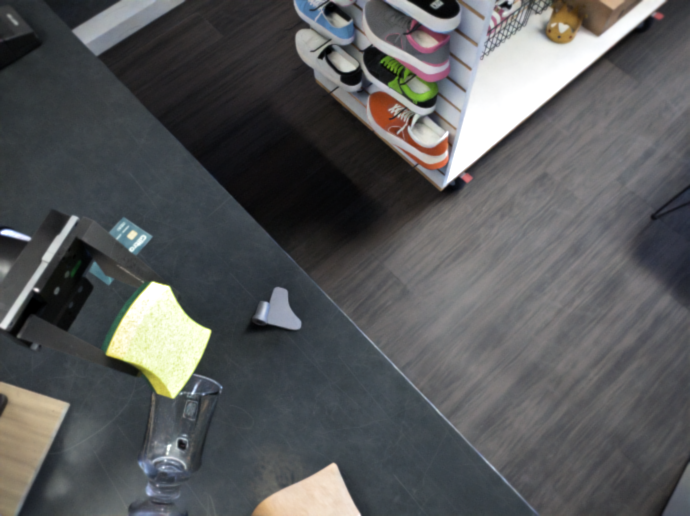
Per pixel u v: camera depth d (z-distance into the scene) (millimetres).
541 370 1752
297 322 734
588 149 2070
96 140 862
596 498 1604
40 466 673
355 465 667
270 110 2174
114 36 2296
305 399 699
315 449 675
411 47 1324
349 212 1989
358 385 704
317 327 735
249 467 669
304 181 2044
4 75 917
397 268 1900
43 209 815
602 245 1916
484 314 1828
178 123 2159
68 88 903
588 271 1879
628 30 2102
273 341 729
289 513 595
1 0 984
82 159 848
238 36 2328
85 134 866
